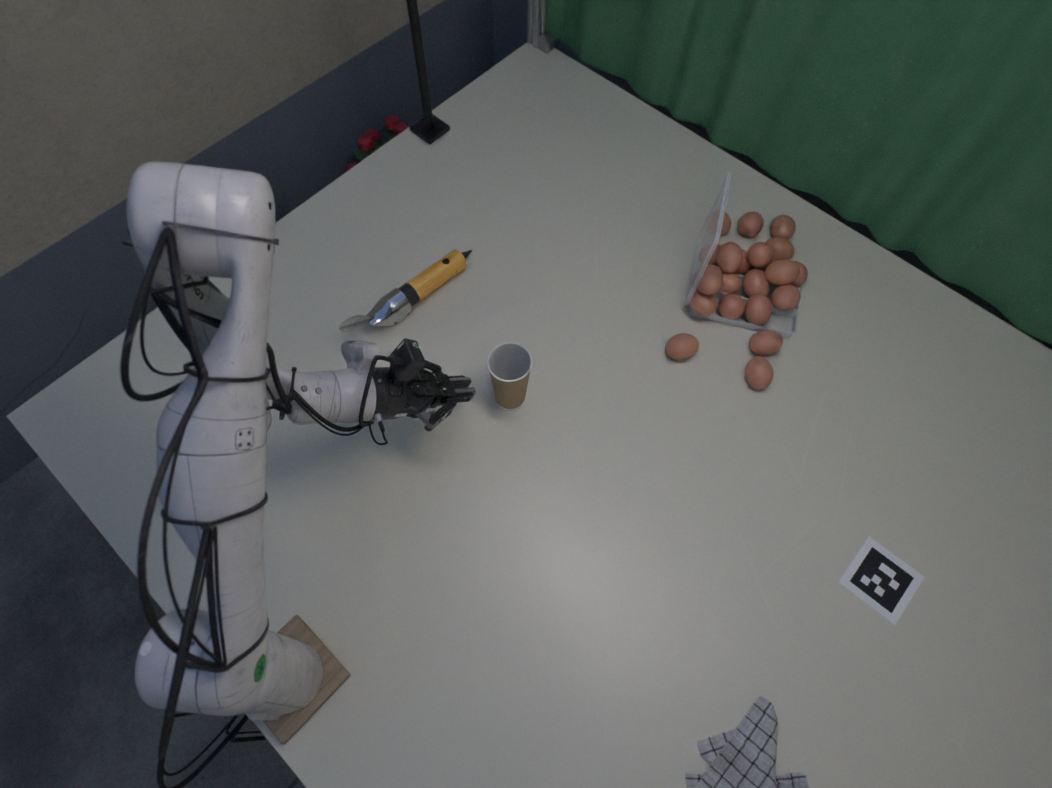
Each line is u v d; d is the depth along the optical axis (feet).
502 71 4.795
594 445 3.516
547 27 4.864
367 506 3.367
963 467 3.466
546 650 3.067
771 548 3.277
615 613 3.140
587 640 3.086
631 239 4.123
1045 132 3.110
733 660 3.050
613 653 3.062
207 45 4.806
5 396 5.436
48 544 5.735
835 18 3.428
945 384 3.681
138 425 3.561
